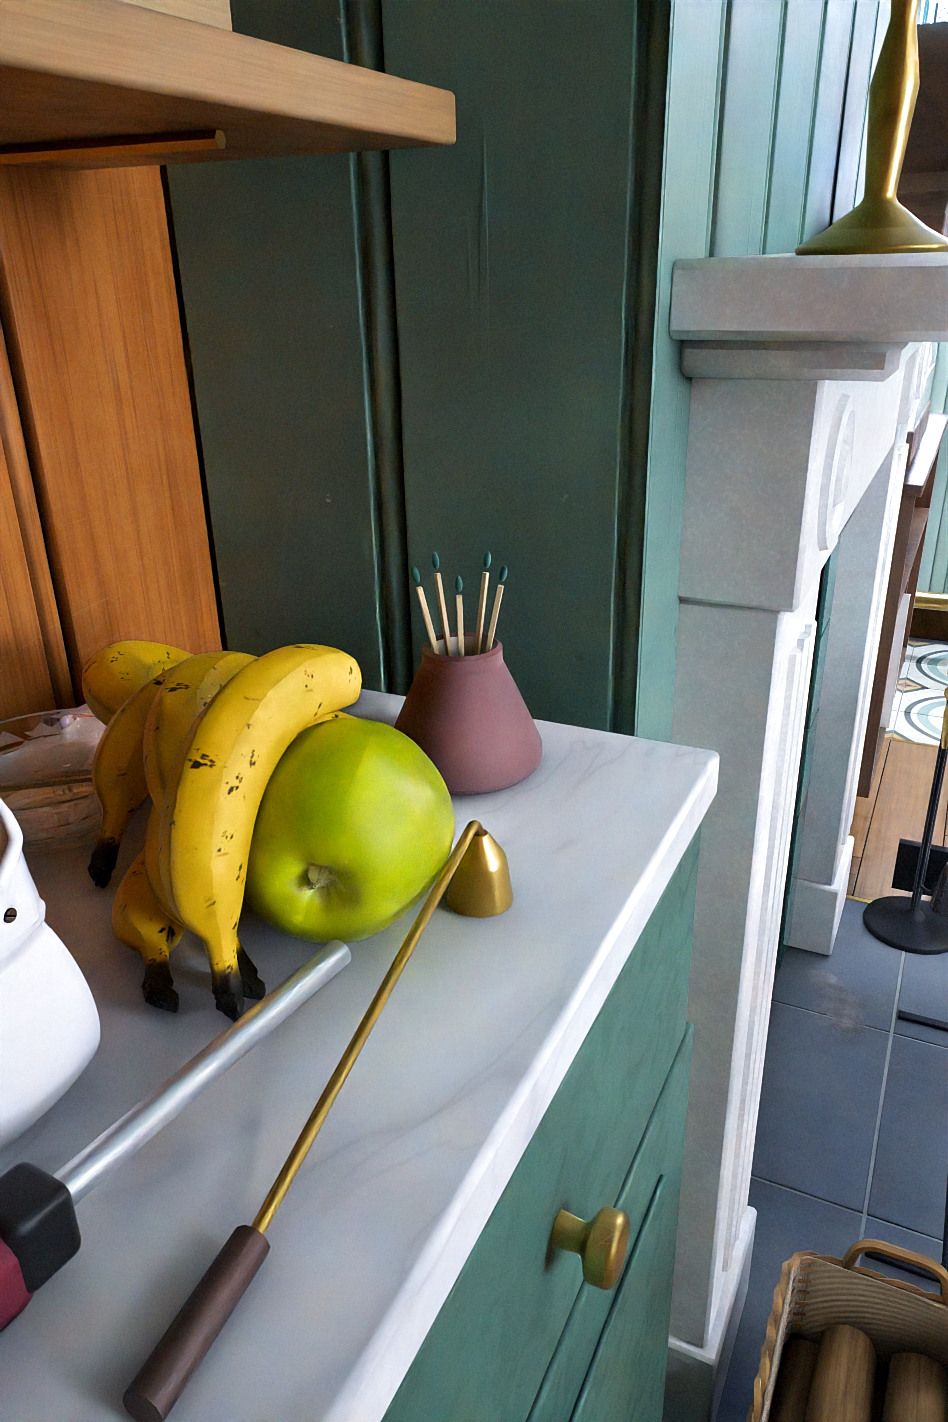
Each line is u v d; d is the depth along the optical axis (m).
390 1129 0.341
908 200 0.974
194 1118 0.347
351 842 0.380
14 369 0.628
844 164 1.120
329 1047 0.377
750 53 0.692
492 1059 0.369
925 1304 1.055
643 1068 0.545
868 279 0.568
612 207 0.584
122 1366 0.270
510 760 0.549
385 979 0.370
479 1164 0.328
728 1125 0.928
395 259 0.651
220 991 0.380
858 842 2.194
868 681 1.685
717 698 0.775
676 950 0.577
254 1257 0.288
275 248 0.685
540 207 0.601
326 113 0.427
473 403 0.665
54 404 0.649
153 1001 0.389
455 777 0.542
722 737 0.785
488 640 0.550
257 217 0.682
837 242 0.621
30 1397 0.264
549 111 0.580
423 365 0.669
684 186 0.607
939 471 3.091
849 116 1.098
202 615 0.811
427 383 0.673
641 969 0.502
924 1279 1.268
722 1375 1.111
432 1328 0.314
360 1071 0.365
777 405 0.673
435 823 0.407
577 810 0.533
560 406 0.641
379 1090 0.357
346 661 0.448
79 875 0.486
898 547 1.860
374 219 0.648
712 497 0.714
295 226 0.673
